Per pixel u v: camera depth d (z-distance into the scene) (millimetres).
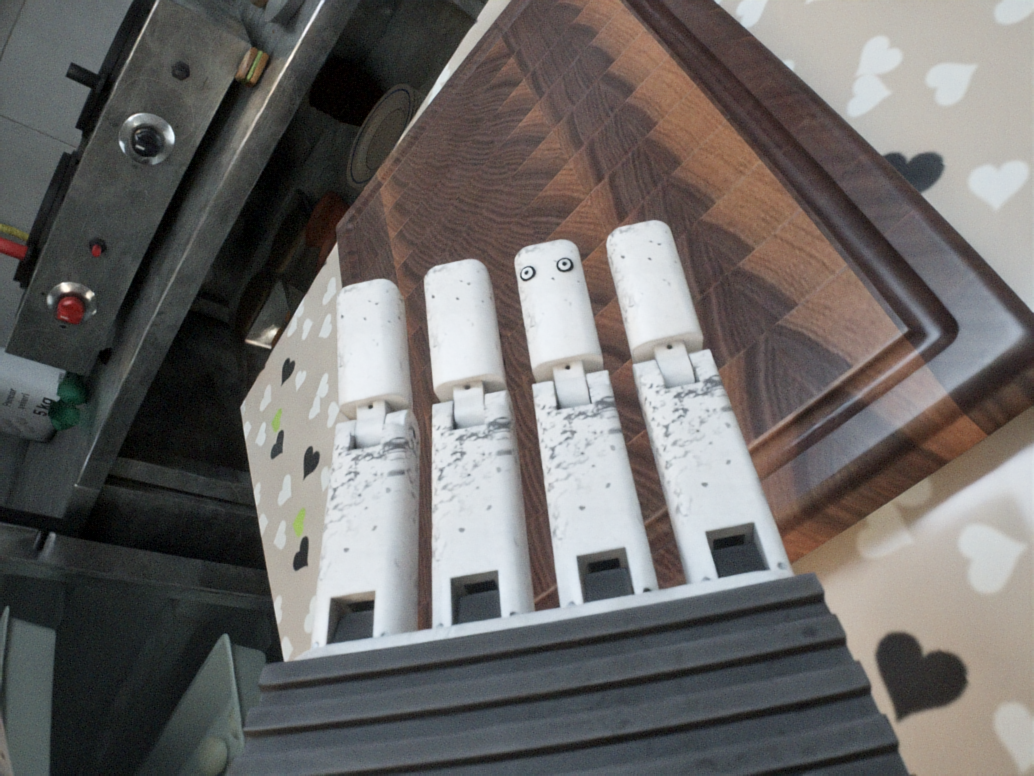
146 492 1109
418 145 530
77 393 1111
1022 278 231
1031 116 242
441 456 128
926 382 211
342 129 1437
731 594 86
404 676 87
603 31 396
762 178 281
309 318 686
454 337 143
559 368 139
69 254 959
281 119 842
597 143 368
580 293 144
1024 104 245
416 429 145
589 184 363
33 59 1240
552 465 123
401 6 1418
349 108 1281
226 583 1146
